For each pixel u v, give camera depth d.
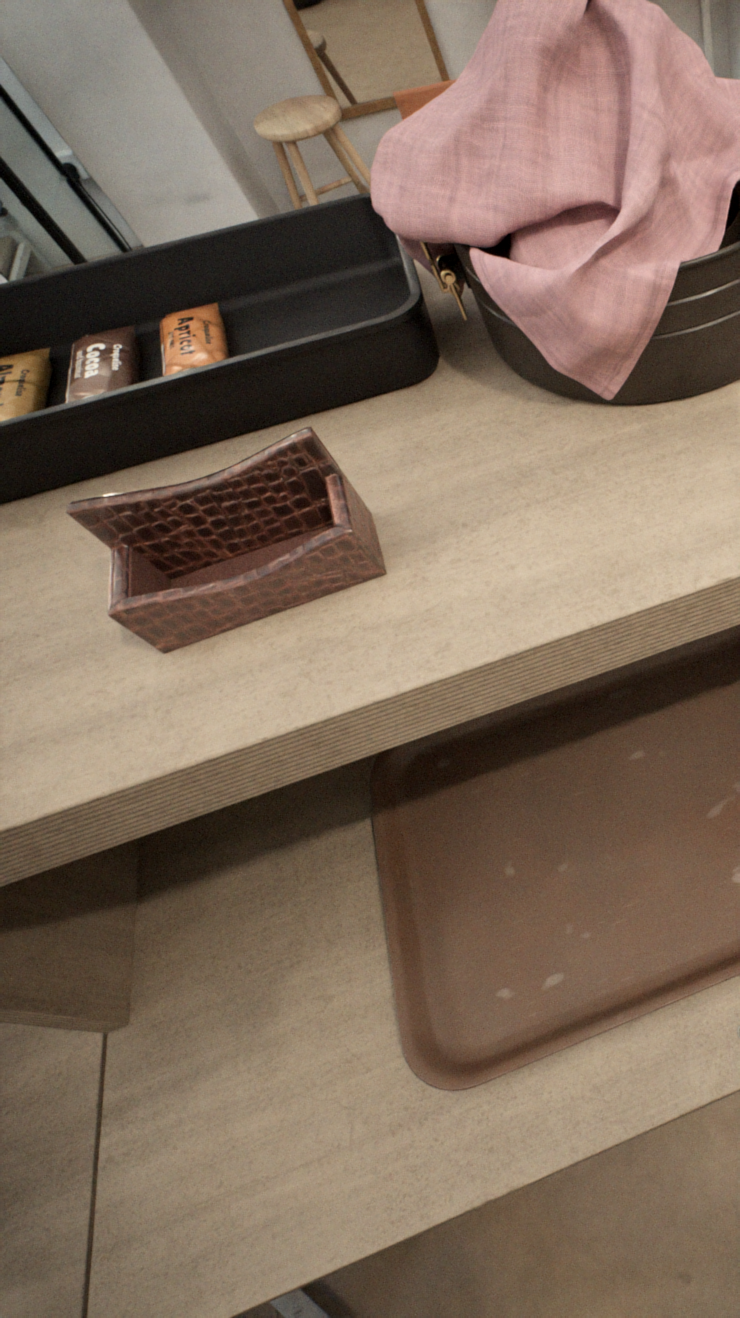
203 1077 0.537
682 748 0.648
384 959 0.573
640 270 0.336
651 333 0.362
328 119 2.383
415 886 0.598
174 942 0.591
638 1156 1.215
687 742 0.650
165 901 0.609
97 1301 0.472
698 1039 0.528
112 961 0.565
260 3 2.427
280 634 0.338
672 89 0.346
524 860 0.604
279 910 0.599
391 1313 1.129
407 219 0.349
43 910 0.524
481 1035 0.536
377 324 0.386
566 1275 1.139
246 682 0.325
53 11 2.009
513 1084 0.521
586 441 0.393
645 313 0.348
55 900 0.536
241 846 0.631
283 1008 0.559
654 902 0.579
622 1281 1.131
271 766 0.325
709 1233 1.155
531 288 0.339
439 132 0.340
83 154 2.256
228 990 0.568
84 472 0.397
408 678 0.320
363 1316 1.130
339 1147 0.508
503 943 0.570
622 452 0.387
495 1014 0.543
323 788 0.655
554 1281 1.136
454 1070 0.514
